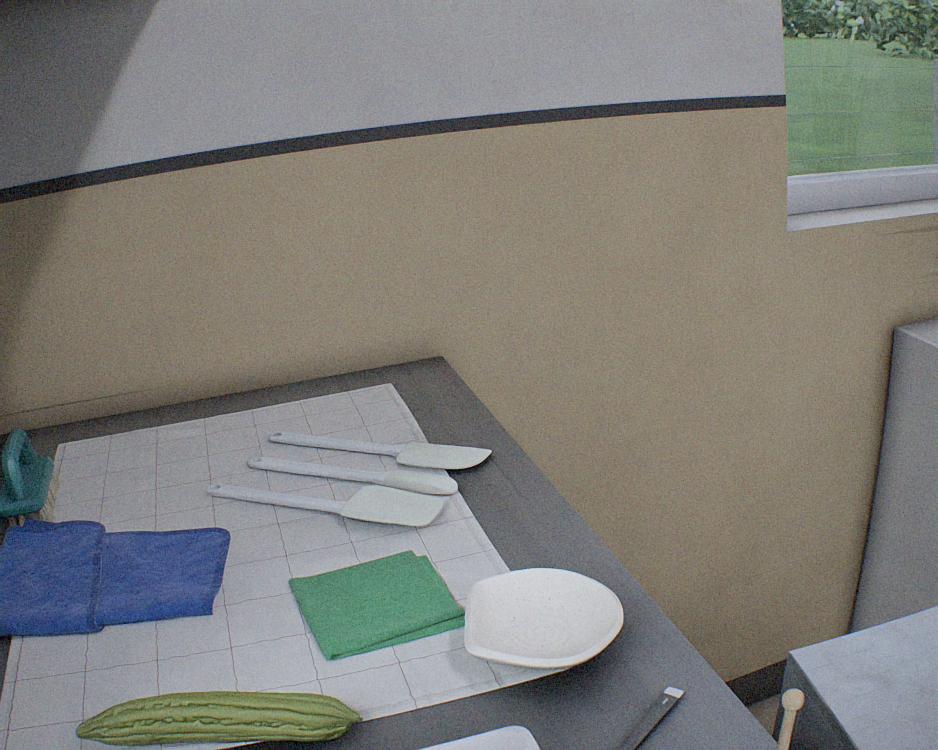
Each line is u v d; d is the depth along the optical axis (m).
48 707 0.587
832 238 1.366
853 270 1.400
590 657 0.578
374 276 1.172
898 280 1.438
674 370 1.354
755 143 1.270
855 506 1.583
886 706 0.634
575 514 0.812
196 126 1.046
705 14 1.182
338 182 1.119
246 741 0.550
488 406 1.282
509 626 0.644
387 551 0.778
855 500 1.577
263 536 0.814
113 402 1.124
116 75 0.996
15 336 1.057
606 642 0.588
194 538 0.812
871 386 1.495
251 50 1.034
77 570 0.748
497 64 1.127
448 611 0.674
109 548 0.780
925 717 0.612
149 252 1.077
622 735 0.541
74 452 1.014
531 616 0.654
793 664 0.714
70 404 1.107
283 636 0.670
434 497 0.827
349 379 1.170
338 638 0.649
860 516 1.597
